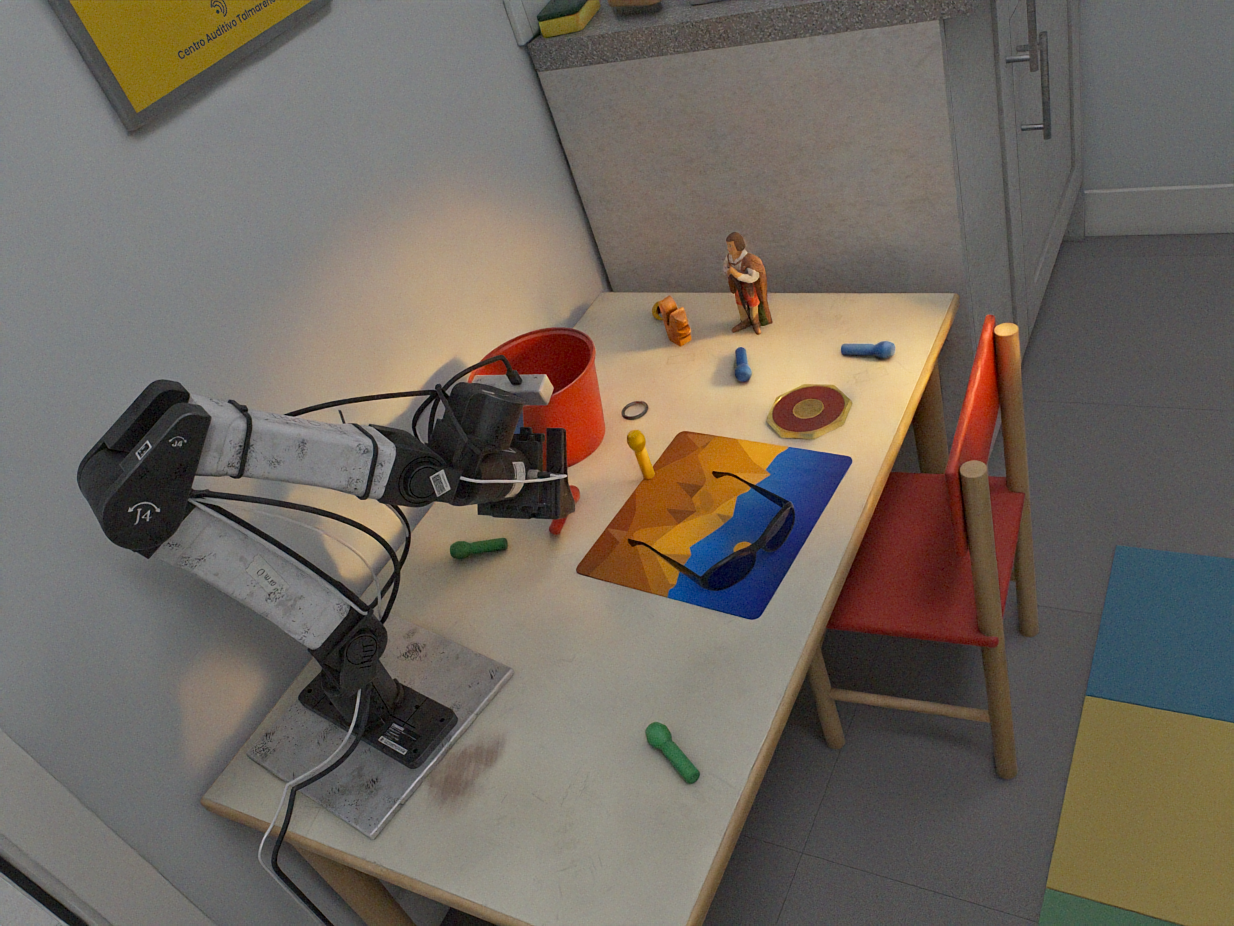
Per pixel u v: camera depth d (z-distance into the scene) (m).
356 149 1.256
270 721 1.162
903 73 1.286
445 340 1.424
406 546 1.088
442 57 1.369
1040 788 1.401
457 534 1.316
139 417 0.870
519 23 1.481
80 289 0.979
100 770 1.041
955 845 1.377
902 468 1.734
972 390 1.173
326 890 1.324
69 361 0.977
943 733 1.506
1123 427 1.857
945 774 1.457
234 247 1.121
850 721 1.566
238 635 1.171
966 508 1.122
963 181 1.386
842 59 1.308
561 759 1.005
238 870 1.201
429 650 1.160
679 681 1.035
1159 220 2.233
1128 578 1.607
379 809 1.013
